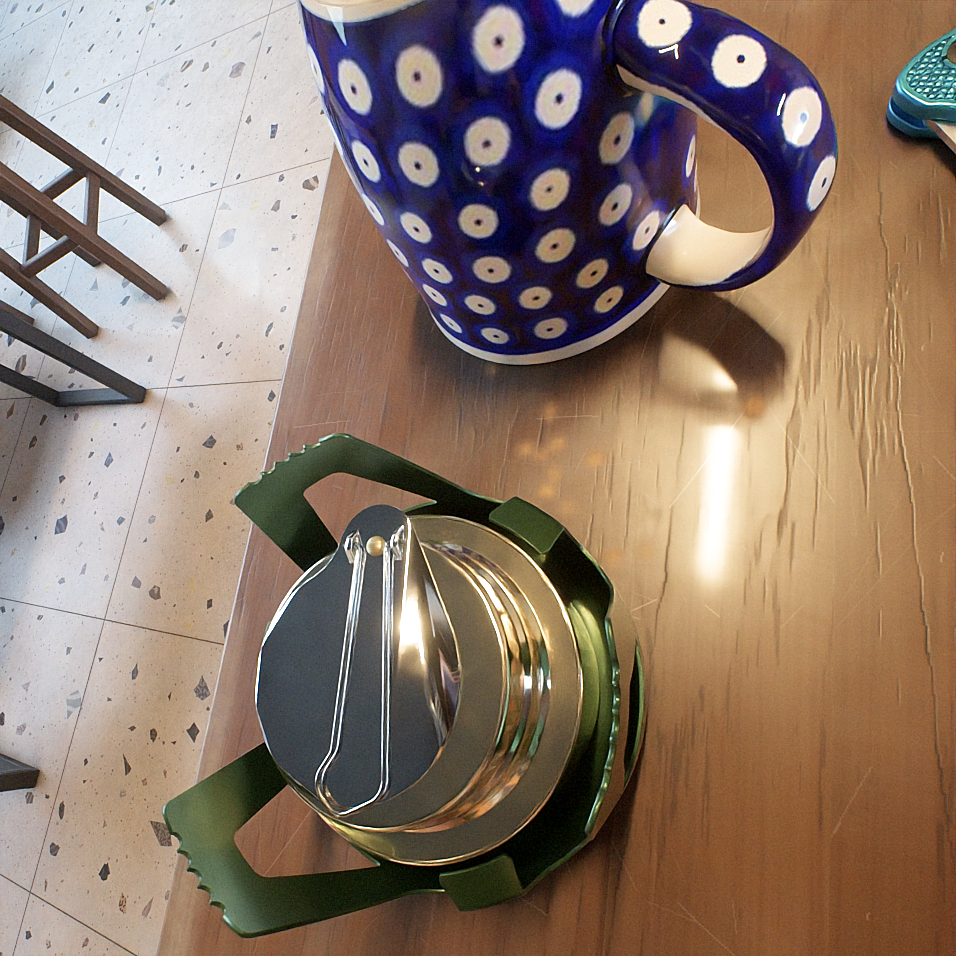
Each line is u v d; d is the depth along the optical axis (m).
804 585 0.130
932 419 0.128
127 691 1.247
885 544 0.126
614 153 0.115
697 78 0.096
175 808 0.111
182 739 1.150
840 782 0.119
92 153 1.917
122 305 1.620
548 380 0.170
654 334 0.160
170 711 1.181
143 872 1.111
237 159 1.553
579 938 0.132
